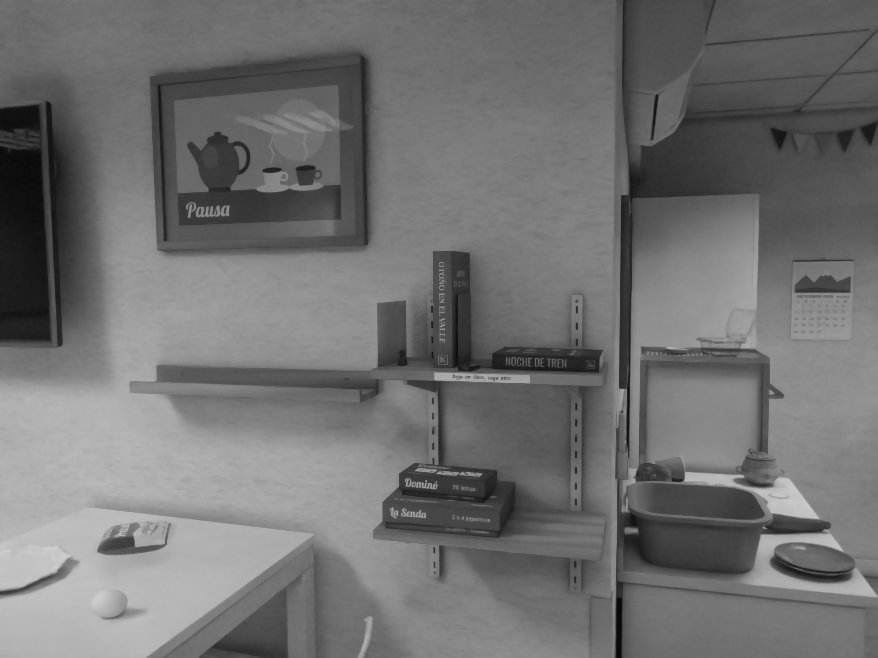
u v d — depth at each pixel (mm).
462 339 1336
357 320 1515
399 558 1529
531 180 1393
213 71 1541
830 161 3794
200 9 1562
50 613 1176
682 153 3992
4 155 1604
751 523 1755
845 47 2730
